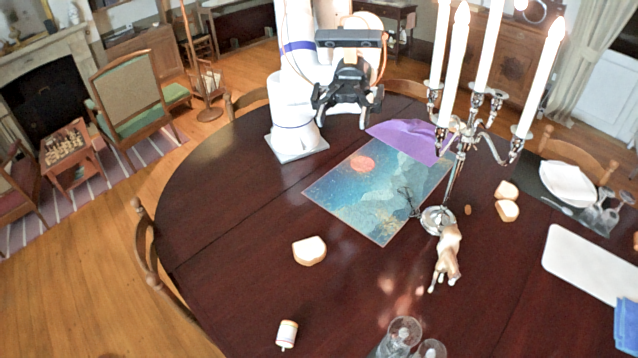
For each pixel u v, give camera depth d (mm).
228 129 1336
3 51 2024
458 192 971
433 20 3352
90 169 2231
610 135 2465
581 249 737
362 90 530
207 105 2901
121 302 1483
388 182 1024
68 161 1957
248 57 4254
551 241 777
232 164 1146
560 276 689
